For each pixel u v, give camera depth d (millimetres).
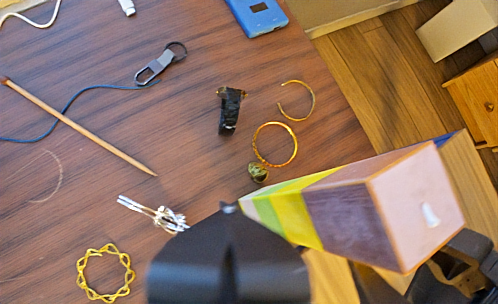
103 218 304
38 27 329
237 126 358
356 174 112
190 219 324
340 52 1150
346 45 1165
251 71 377
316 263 348
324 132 381
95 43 341
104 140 321
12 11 326
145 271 301
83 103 324
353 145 386
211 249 79
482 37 1376
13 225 279
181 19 373
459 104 1229
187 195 328
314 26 1038
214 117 354
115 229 304
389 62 1200
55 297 274
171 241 83
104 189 310
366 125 1102
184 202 326
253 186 346
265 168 333
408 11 1311
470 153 443
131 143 327
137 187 318
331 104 392
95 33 344
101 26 348
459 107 1236
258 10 381
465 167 434
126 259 300
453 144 437
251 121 363
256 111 367
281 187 225
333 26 1105
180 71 357
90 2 351
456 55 1328
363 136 393
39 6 335
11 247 274
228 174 343
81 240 293
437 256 177
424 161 100
